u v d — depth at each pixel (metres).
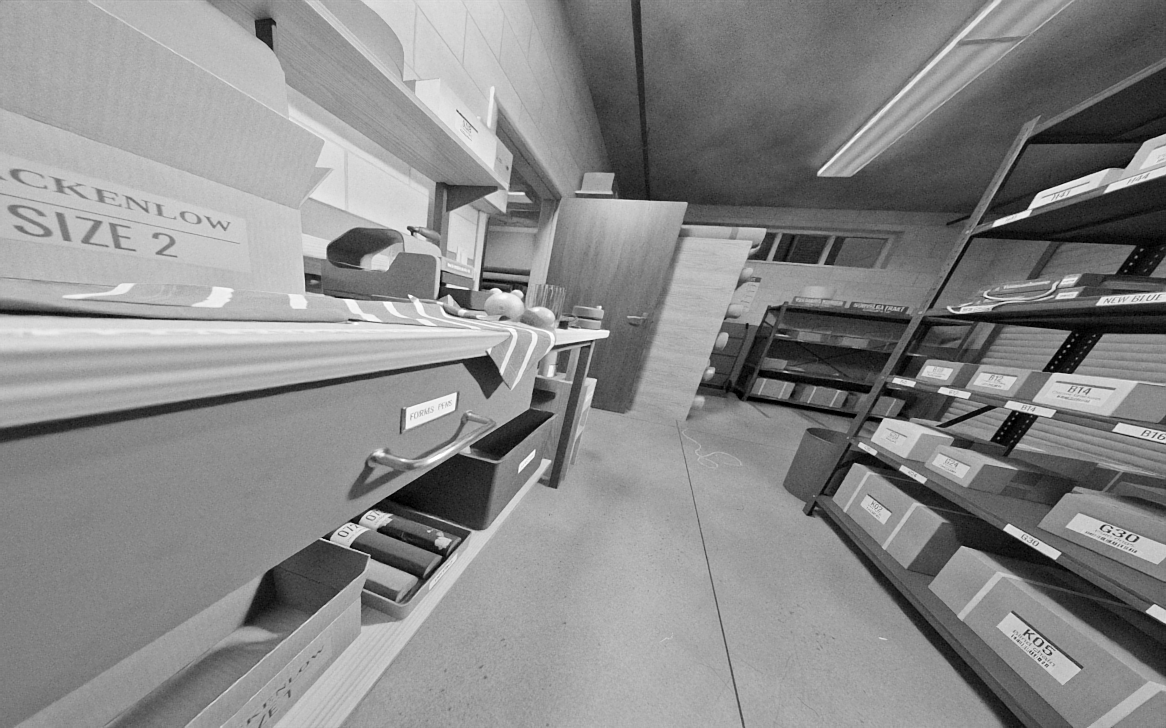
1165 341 1.748
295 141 0.328
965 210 2.826
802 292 3.140
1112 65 1.393
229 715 0.311
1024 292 0.760
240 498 0.146
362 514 0.693
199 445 0.126
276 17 0.452
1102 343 1.998
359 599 0.457
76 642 0.110
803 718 0.550
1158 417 0.547
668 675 0.591
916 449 0.918
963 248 0.927
